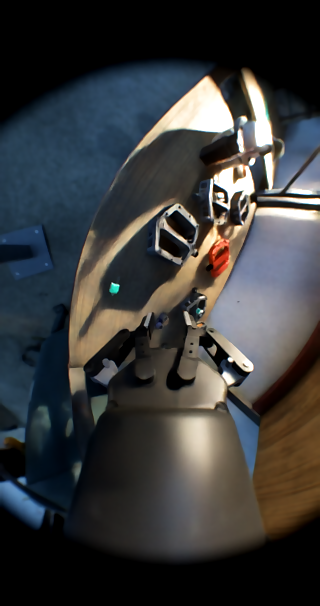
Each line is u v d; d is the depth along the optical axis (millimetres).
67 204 483
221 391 53
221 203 168
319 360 143
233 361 71
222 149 80
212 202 154
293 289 256
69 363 184
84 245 112
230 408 345
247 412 255
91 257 125
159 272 210
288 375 205
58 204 443
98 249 126
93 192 541
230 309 426
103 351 82
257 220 340
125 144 393
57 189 376
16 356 617
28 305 607
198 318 345
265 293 329
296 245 239
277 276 298
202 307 336
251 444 234
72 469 114
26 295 569
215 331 105
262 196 273
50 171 270
